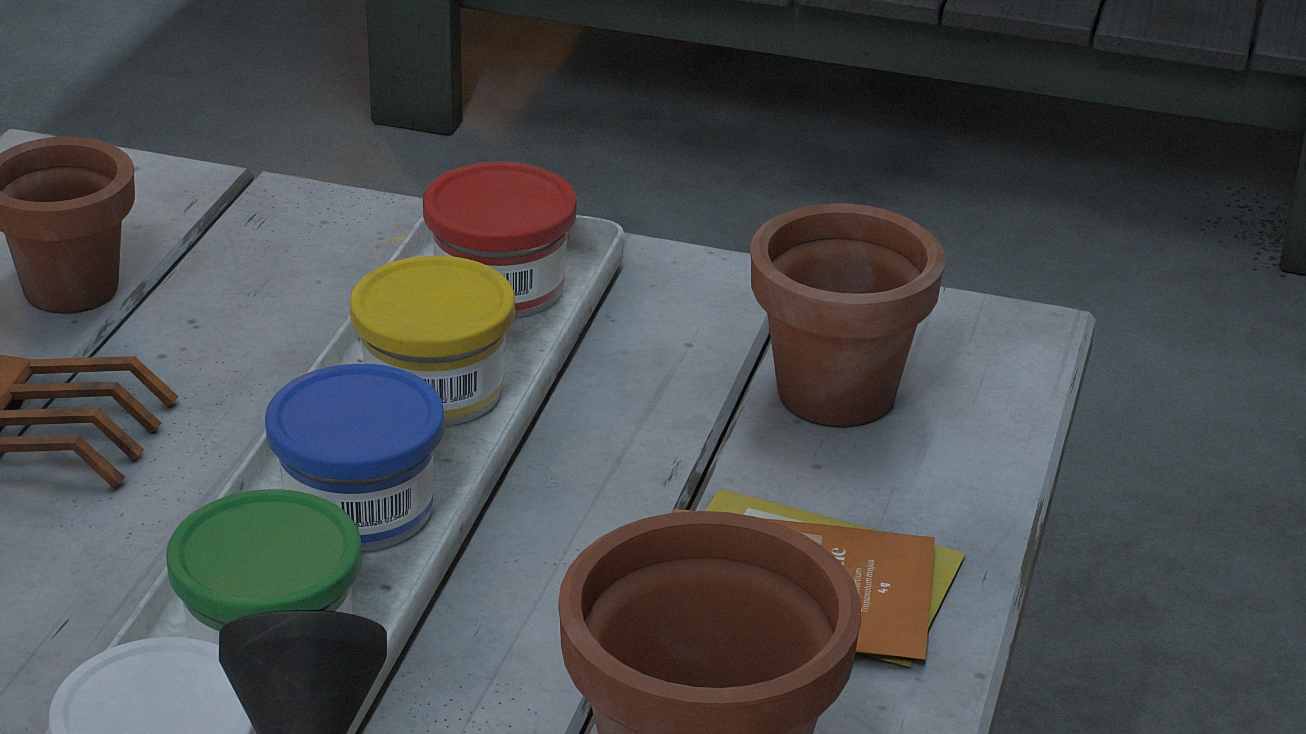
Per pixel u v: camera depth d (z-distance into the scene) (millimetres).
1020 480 1081
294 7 2698
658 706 817
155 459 1079
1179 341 2151
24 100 2491
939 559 1026
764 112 2509
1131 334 2159
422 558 1018
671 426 1111
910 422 1118
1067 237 2303
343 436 1003
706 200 2347
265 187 1292
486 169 1200
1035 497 1071
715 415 1119
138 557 1019
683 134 2463
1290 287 2235
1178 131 2495
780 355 1104
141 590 1000
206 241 1242
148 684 869
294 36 2635
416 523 1026
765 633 901
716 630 910
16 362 1116
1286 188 2397
